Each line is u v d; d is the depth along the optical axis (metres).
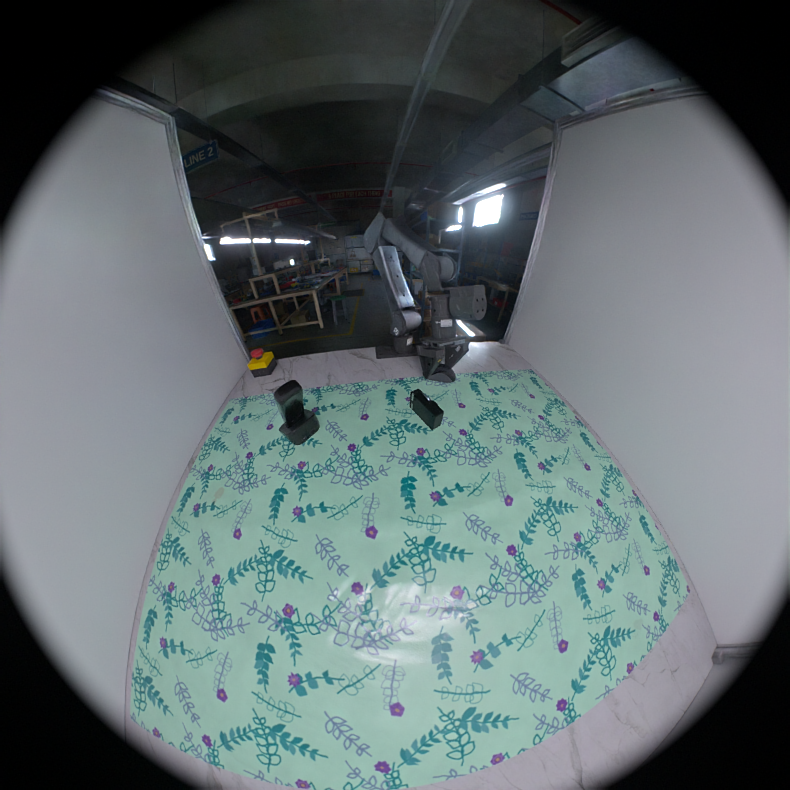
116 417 0.146
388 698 0.089
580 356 0.393
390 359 0.586
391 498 0.283
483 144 1.144
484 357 0.611
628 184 0.131
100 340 0.114
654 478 0.210
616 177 0.144
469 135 1.124
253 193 2.937
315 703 0.075
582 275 0.329
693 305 0.117
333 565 0.206
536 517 0.246
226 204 2.004
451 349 0.482
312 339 2.760
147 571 0.125
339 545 0.227
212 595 0.142
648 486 0.220
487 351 0.645
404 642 0.140
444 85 0.585
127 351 0.165
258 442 0.350
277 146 1.490
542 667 0.093
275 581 0.179
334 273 3.846
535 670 0.093
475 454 0.341
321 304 4.300
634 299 0.224
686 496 0.139
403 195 4.369
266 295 2.491
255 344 2.772
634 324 0.238
